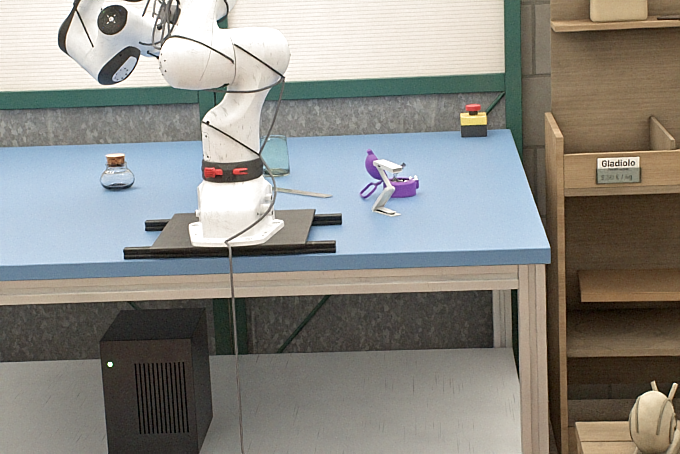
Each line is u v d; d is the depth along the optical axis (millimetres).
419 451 3432
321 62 4169
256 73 2858
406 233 2955
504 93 4155
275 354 4170
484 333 4318
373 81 4153
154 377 3436
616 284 3930
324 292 2849
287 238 2850
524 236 2887
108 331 3493
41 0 4179
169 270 2846
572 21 3949
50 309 4382
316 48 4161
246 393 3869
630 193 3717
